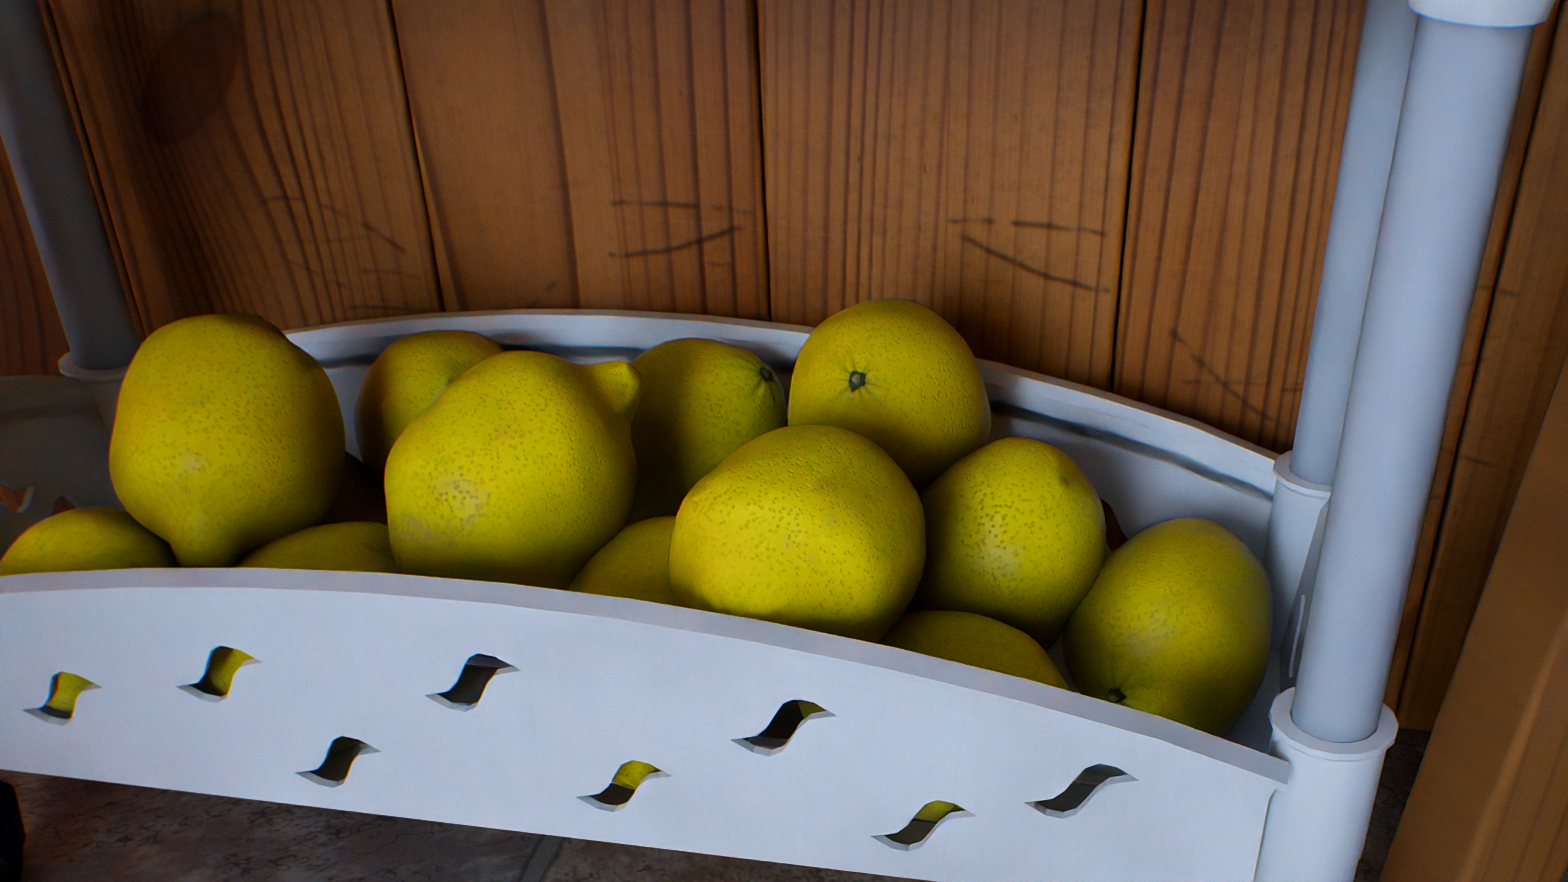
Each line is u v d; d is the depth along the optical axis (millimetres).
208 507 509
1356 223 523
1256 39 562
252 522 518
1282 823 474
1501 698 525
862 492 470
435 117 622
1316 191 590
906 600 492
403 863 633
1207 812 475
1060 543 521
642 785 504
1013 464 523
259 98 628
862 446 484
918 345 529
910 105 593
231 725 514
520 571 500
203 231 665
